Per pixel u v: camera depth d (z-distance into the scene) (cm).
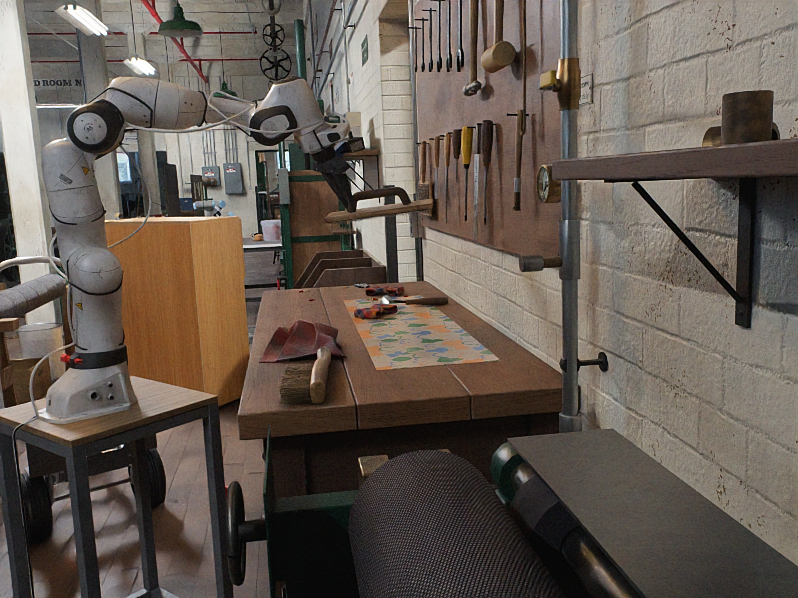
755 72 84.2
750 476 90.0
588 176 81.5
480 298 212.6
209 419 185.1
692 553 56.9
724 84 90.1
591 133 129.2
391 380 149.9
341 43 608.4
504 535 63.4
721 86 90.7
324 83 771.9
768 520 87.2
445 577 56.6
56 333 508.6
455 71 216.1
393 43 388.2
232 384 440.4
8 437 181.6
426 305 235.7
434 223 261.4
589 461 75.6
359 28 472.2
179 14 772.8
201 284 414.6
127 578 249.6
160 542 273.9
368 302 246.3
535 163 152.5
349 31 532.7
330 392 143.1
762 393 86.6
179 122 173.7
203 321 417.2
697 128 96.4
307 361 168.7
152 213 1213.7
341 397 139.5
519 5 156.3
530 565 59.4
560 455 77.5
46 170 168.8
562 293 127.0
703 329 98.0
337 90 679.5
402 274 407.6
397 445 143.1
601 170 78.1
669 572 54.4
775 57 80.7
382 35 386.7
